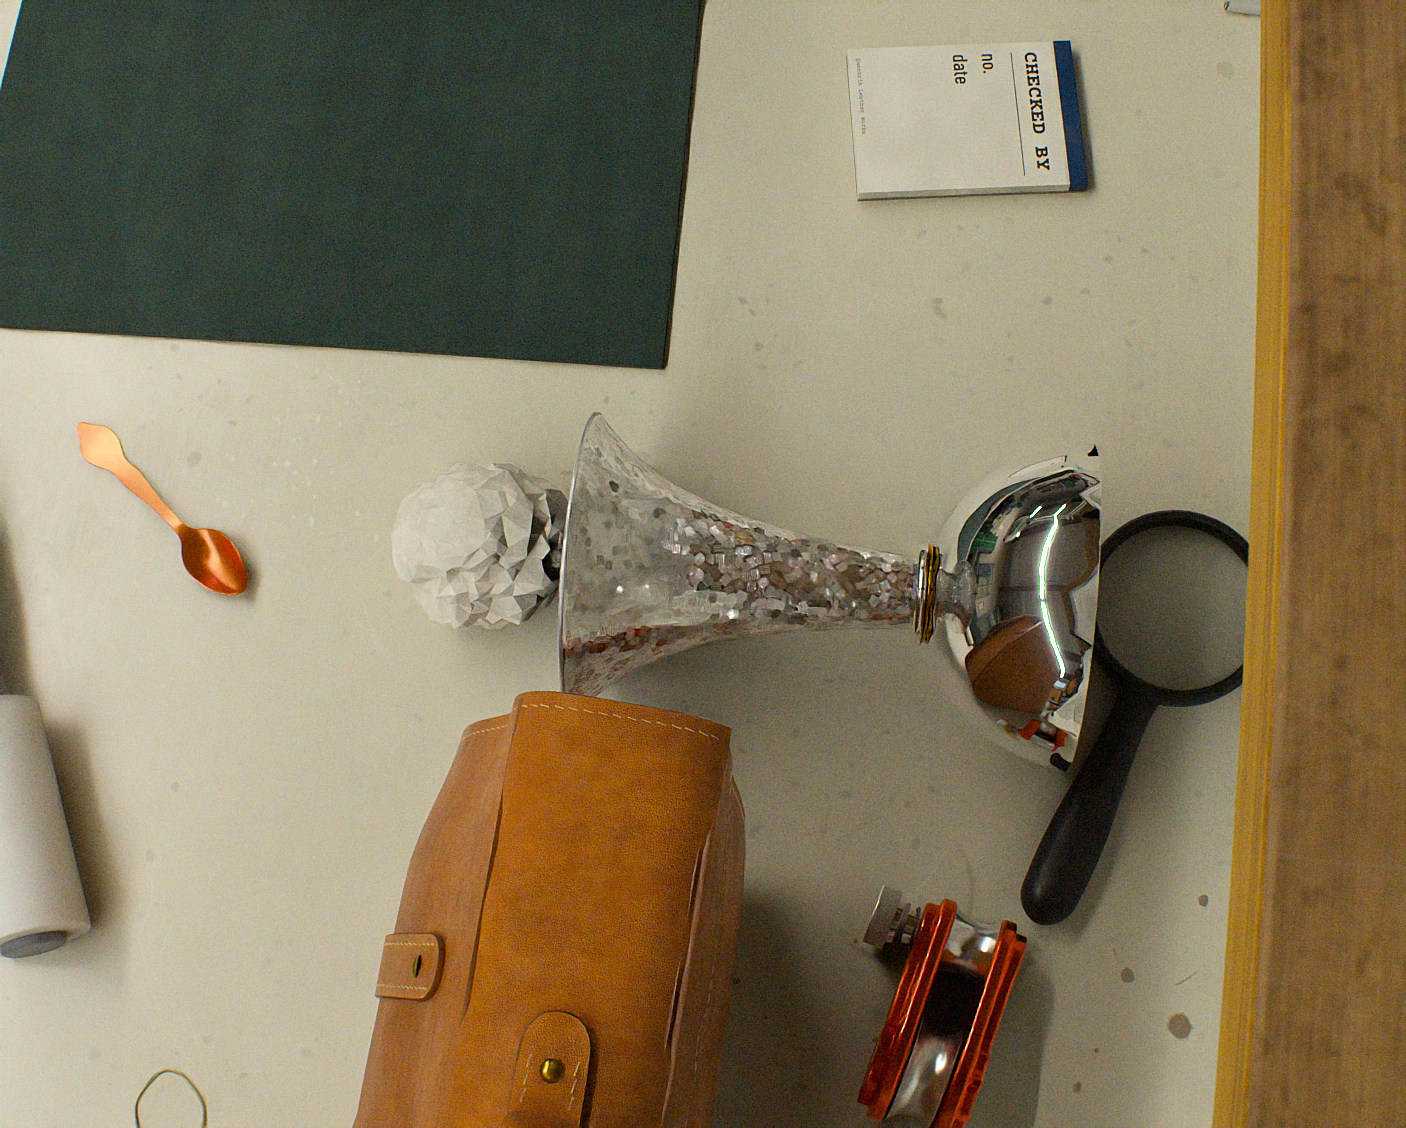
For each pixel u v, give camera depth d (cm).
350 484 89.8
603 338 91.0
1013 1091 82.2
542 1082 55.9
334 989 83.9
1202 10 95.4
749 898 84.6
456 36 95.3
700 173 93.5
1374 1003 26.4
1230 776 85.5
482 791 62.7
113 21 96.2
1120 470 89.2
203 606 88.5
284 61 95.2
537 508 84.7
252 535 89.3
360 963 84.1
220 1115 82.5
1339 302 29.1
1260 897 27.0
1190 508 88.7
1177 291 91.5
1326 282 29.2
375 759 86.5
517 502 83.9
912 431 89.9
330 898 84.9
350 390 91.0
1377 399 28.7
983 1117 81.9
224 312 91.8
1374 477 28.4
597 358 90.7
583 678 79.2
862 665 87.1
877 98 93.5
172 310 91.9
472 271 92.0
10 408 91.2
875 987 83.5
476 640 87.8
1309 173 29.7
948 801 85.5
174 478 90.1
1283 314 29.2
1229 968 28.1
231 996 83.8
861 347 91.0
